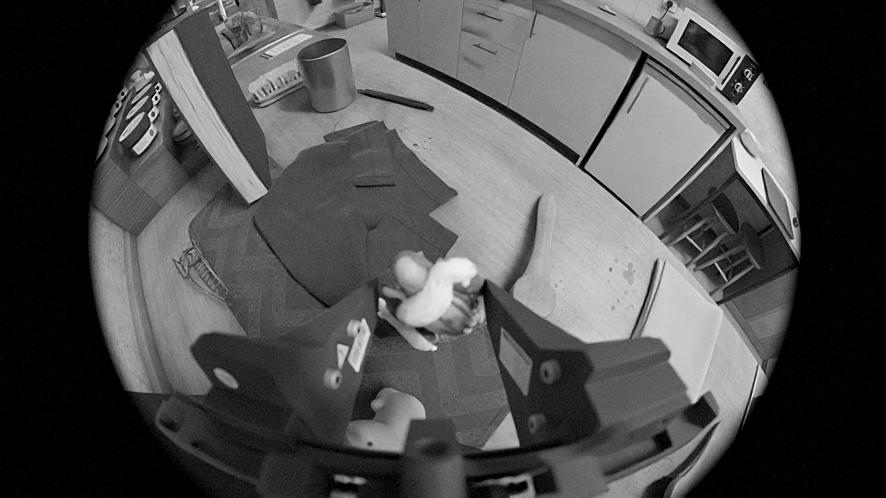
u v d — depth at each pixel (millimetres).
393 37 1795
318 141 327
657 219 1387
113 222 202
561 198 302
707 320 218
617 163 1261
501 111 1718
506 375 92
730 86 591
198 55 126
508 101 1550
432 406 194
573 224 286
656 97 853
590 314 239
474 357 216
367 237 246
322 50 319
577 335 229
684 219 1074
